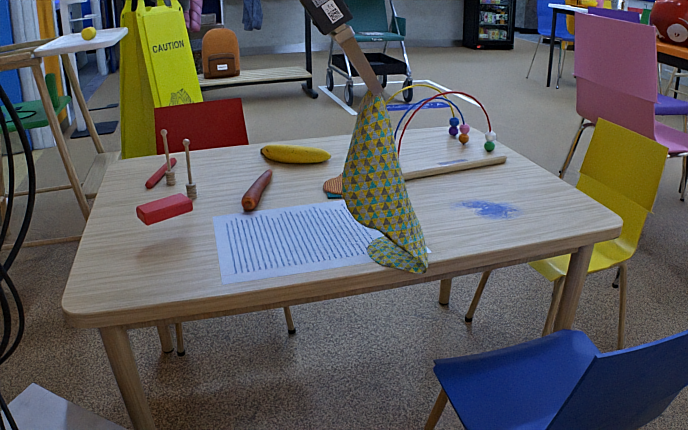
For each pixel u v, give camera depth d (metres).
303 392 1.173
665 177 2.378
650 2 6.135
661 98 2.083
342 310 1.466
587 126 1.697
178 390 1.170
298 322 1.417
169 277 0.681
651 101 1.312
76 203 2.156
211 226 0.817
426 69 4.900
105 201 0.911
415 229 0.684
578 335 0.848
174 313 0.636
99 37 1.513
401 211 0.658
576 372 0.776
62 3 2.791
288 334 1.370
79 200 1.424
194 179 0.999
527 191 0.930
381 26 3.737
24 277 1.603
